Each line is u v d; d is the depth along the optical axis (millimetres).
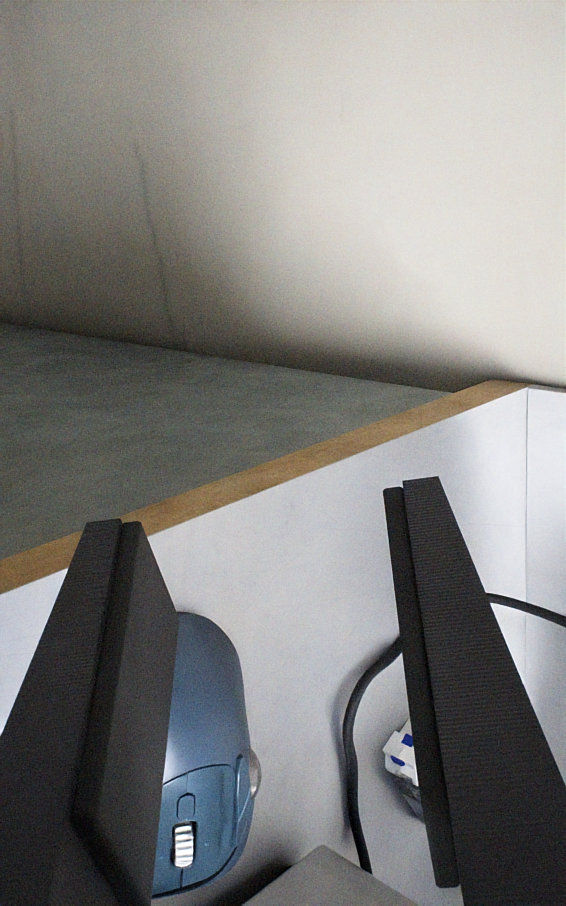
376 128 652
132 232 873
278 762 509
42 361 816
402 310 678
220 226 788
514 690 75
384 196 662
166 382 713
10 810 76
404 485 94
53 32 873
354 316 711
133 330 914
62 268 970
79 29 846
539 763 71
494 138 593
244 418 605
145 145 826
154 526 432
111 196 880
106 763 79
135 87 815
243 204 762
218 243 795
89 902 78
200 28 743
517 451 615
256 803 503
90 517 460
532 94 569
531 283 601
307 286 737
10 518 466
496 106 586
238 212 768
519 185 589
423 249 651
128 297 905
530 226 591
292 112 701
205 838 427
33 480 518
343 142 675
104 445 571
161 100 797
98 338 899
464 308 641
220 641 445
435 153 625
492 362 637
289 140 710
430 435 549
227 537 454
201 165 784
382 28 629
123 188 864
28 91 925
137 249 874
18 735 81
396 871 606
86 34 841
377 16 629
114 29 814
